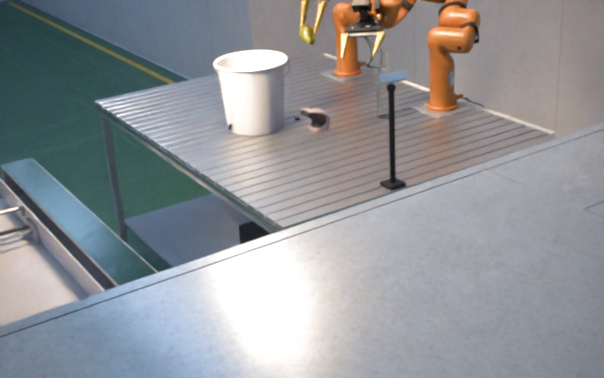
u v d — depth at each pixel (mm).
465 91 5141
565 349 773
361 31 3170
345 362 774
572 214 1018
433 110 3386
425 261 934
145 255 4190
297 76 3954
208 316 857
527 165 1159
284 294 887
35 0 9962
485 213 1033
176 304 881
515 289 871
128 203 4765
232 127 3291
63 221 2447
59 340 833
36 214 2781
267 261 954
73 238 2344
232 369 774
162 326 845
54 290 2323
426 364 764
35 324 862
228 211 4057
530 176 1125
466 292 871
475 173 1146
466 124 3250
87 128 5962
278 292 892
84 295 2290
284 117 3441
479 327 813
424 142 3116
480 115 3333
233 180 2884
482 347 783
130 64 7440
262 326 835
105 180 5087
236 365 779
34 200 2605
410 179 2809
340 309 855
